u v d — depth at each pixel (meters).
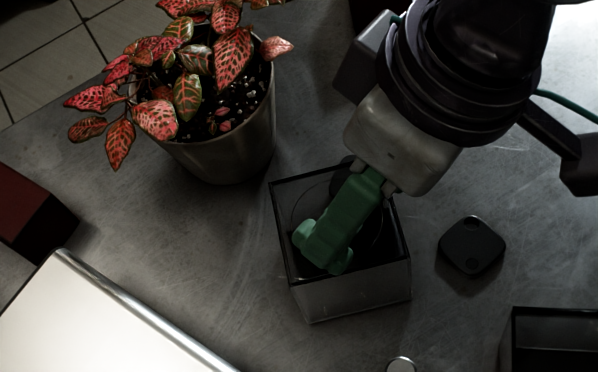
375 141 0.297
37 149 0.605
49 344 0.430
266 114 0.490
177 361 0.411
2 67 1.925
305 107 0.575
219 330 0.498
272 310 0.498
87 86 0.629
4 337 0.438
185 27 0.466
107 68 0.448
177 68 0.518
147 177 0.571
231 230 0.534
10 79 1.898
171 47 0.452
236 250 0.526
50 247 0.542
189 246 0.534
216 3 0.481
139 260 0.536
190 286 0.518
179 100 0.440
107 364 0.417
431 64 0.274
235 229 0.534
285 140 0.564
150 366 0.412
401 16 0.304
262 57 0.470
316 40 0.606
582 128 0.522
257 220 0.534
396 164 0.299
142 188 0.566
